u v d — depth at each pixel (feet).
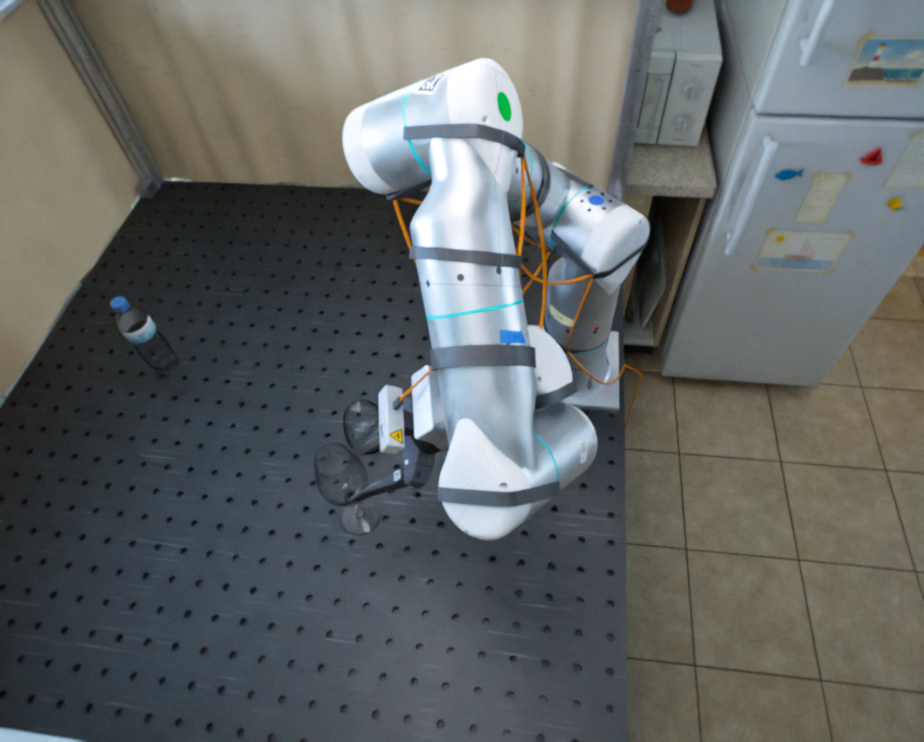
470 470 2.070
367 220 5.215
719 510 6.470
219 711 3.102
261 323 4.603
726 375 7.148
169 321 4.661
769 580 6.029
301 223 5.235
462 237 1.967
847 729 5.274
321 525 3.659
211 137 5.230
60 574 3.555
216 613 3.387
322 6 4.240
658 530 6.379
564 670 3.141
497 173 2.013
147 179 5.514
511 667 3.161
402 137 2.061
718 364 7.001
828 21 3.793
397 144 2.082
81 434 4.108
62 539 3.680
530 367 2.121
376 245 5.032
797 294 5.964
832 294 5.906
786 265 5.678
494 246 2.000
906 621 5.750
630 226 2.967
